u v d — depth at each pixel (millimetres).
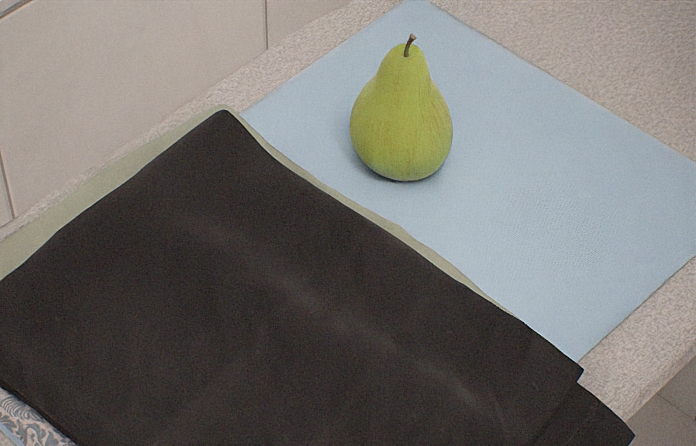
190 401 871
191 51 1127
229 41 1155
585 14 1129
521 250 977
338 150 1038
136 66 1090
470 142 1042
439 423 845
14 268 937
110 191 970
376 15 1130
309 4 1206
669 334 933
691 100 1068
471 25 1122
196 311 911
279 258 937
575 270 966
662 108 1063
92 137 1097
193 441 853
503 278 962
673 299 951
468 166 1027
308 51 1105
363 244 914
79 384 877
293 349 885
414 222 994
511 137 1044
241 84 1083
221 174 967
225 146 974
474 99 1069
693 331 937
